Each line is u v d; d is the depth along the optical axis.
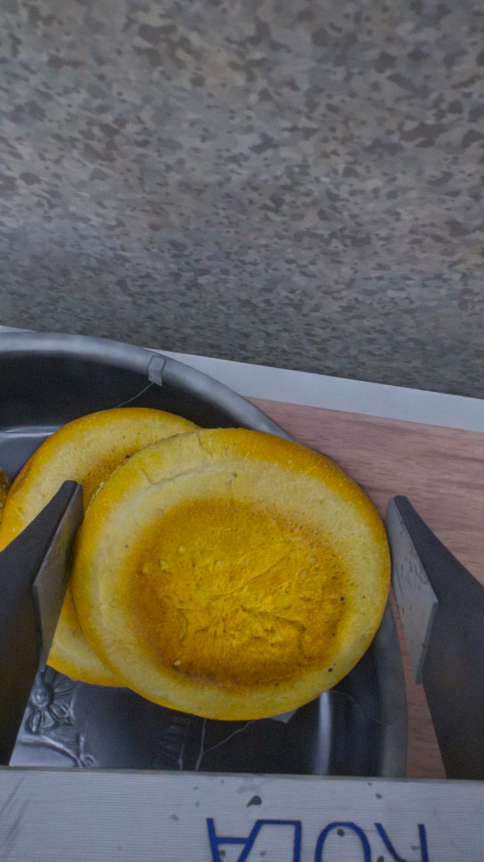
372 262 0.225
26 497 0.193
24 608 0.139
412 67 0.153
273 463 0.165
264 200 0.203
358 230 0.210
